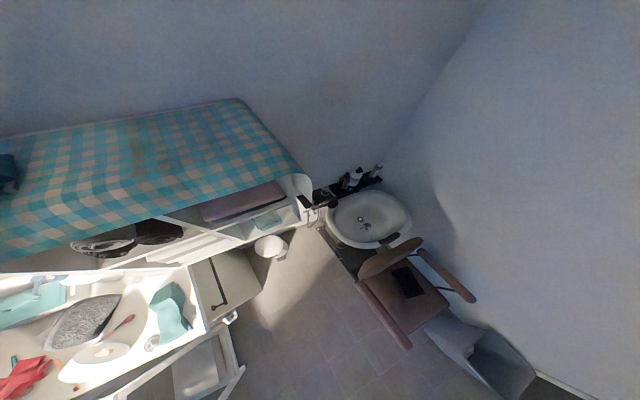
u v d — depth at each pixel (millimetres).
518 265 752
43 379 592
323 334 1357
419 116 749
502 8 425
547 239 612
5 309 604
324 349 1307
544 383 1249
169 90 327
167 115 339
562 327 742
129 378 1182
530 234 647
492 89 518
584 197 485
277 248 1372
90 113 310
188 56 296
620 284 522
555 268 641
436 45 489
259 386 1184
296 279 1574
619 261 498
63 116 298
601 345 656
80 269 386
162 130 312
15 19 205
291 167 292
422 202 1023
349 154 858
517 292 830
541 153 507
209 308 779
